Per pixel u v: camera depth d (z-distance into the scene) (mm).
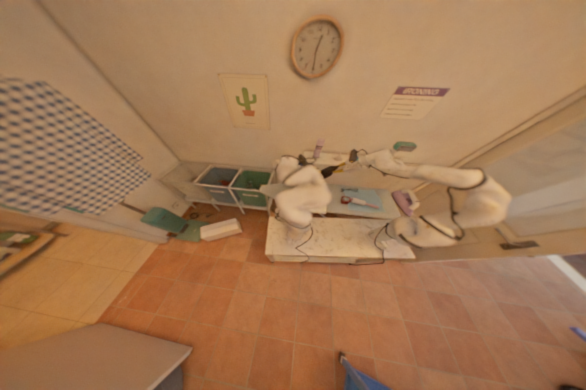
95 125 713
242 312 1248
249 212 2001
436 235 539
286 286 1389
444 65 679
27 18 666
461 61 660
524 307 1302
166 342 1093
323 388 976
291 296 1333
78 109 651
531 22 545
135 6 651
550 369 1049
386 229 749
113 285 1373
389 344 1126
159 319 1208
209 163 1637
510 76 681
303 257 1398
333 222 981
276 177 1697
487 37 590
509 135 905
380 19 588
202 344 1111
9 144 511
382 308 1282
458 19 562
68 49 791
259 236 1750
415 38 619
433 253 1236
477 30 579
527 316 1258
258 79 835
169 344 1076
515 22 550
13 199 538
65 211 888
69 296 1309
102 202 795
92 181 737
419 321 1224
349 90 822
